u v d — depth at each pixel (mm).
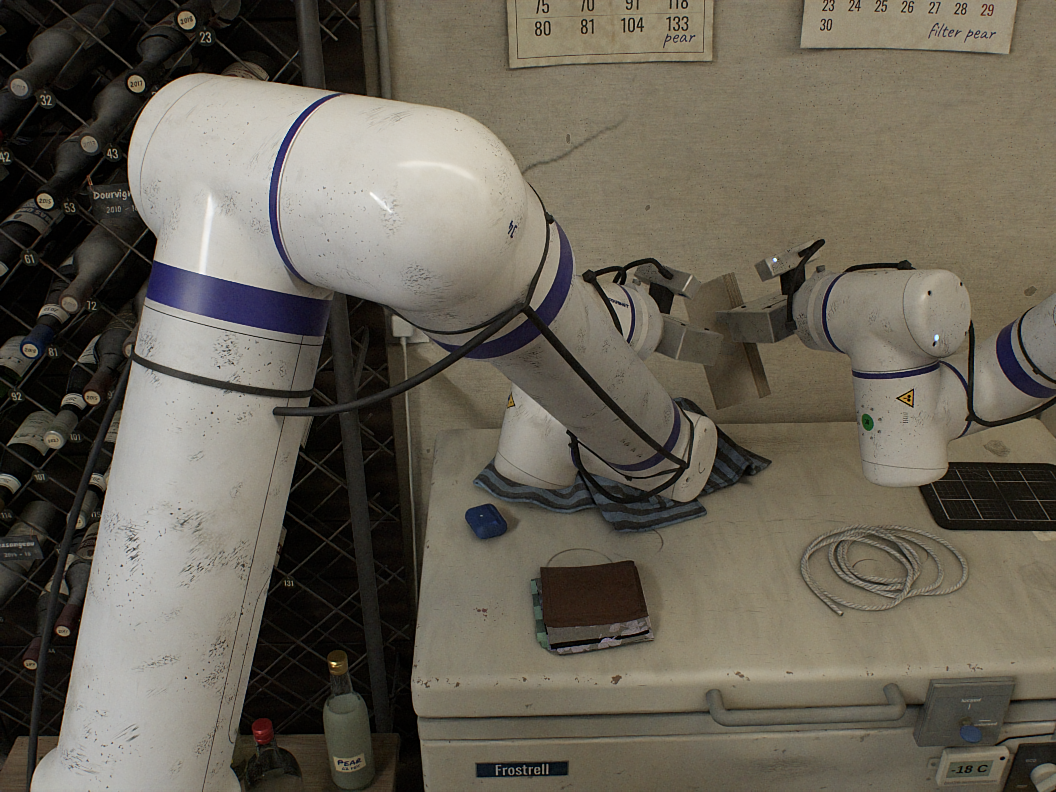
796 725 1323
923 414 1196
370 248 643
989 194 1685
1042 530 1500
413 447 1902
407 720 2180
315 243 667
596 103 1600
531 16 1523
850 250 1729
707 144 1635
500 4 1522
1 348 1635
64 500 1882
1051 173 1669
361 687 2129
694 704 1285
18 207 1550
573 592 1371
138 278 1670
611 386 918
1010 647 1297
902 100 1605
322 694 2140
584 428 972
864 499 1575
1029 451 1685
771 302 1346
